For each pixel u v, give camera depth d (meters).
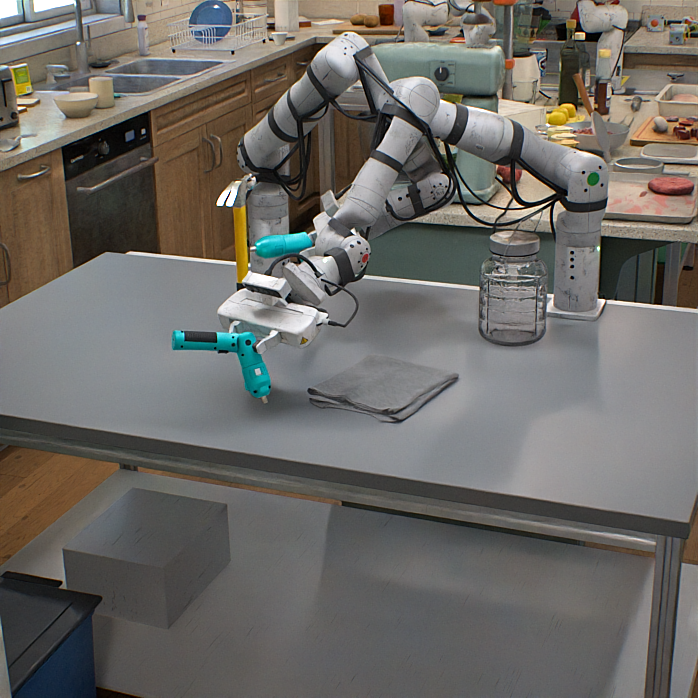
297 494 3.760
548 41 5.717
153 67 5.496
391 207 2.595
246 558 2.977
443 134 2.545
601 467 2.087
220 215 5.324
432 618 2.733
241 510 3.192
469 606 2.774
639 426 2.230
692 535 3.496
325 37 6.040
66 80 5.021
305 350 2.592
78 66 5.160
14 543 3.523
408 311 2.796
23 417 2.313
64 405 2.359
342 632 2.691
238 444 2.192
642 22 6.162
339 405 2.333
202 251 5.199
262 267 2.971
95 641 2.675
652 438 2.184
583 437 2.193
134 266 3.133
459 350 2.577
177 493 3.282
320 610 2.770
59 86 4.914
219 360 2.551
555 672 2.547
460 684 2.517
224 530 2.915
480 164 3.176
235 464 2.177
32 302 2.899
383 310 2.805
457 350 2.577
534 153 2.614
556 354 2.548
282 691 2.507
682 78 5.227
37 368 2.530
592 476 2.058
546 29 6.089
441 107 2.537
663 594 1.992
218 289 2.958
